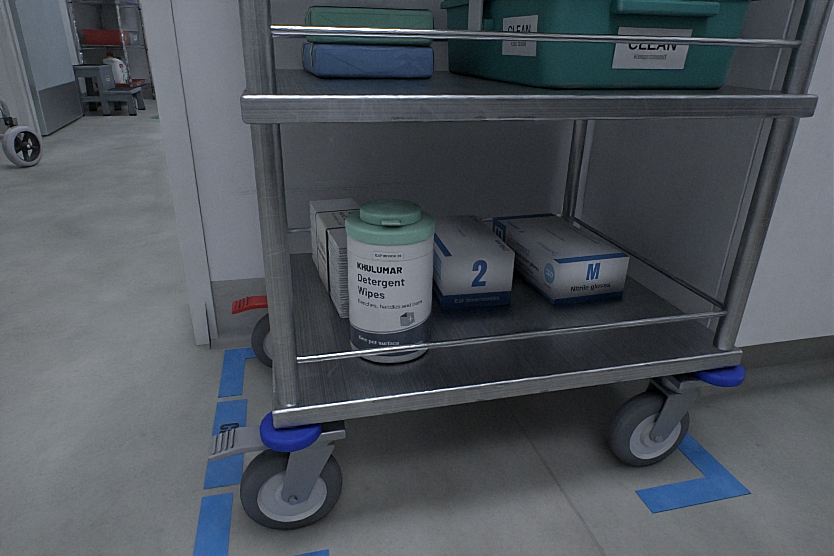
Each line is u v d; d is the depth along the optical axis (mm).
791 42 561
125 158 2782
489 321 763
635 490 760
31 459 791
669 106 539
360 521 701
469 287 787
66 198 2071
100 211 1926
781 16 694
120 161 2712
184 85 917
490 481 770
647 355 687
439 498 739
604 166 1102
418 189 1089
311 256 980
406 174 1071
